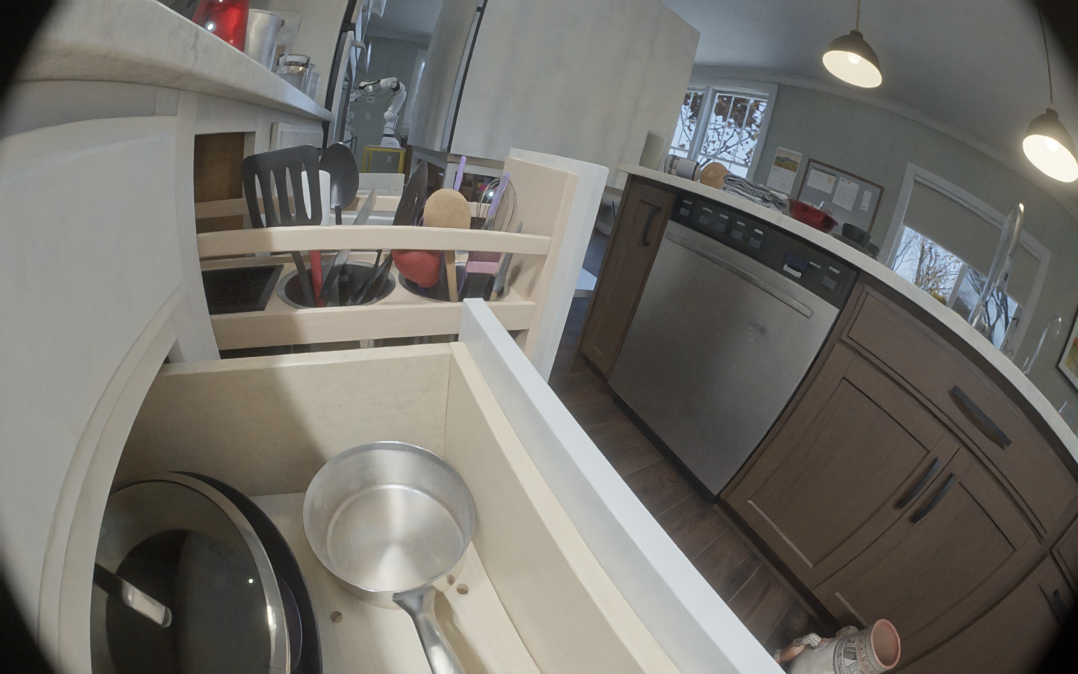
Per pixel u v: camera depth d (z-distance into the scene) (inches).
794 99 91.26
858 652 10.98
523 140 47.78
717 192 31.76
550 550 6.54
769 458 29.38
